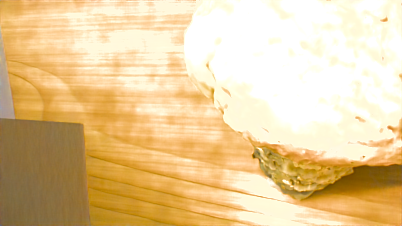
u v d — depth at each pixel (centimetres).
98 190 17.3
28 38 18.5
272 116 11.8
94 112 17.5
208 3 12.4
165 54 16.5
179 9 16.4
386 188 14.1
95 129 17.4
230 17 11.9
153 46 16.7
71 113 17.8
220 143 15.8
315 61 11.6
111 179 17.2
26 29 18.5
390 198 14.0
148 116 16.7
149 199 16.7
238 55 11.8
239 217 15.6
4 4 18.9
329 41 11.5
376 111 11.5
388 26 11.4
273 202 15.2
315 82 11.6
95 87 17.5
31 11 18.5
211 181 15.9
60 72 18.0
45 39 18.2
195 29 12.3
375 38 11.4
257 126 12.1
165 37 16.6
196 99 16.1
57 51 18.0
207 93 12.4
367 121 11.6
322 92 11.6
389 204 14.0
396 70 11.5
